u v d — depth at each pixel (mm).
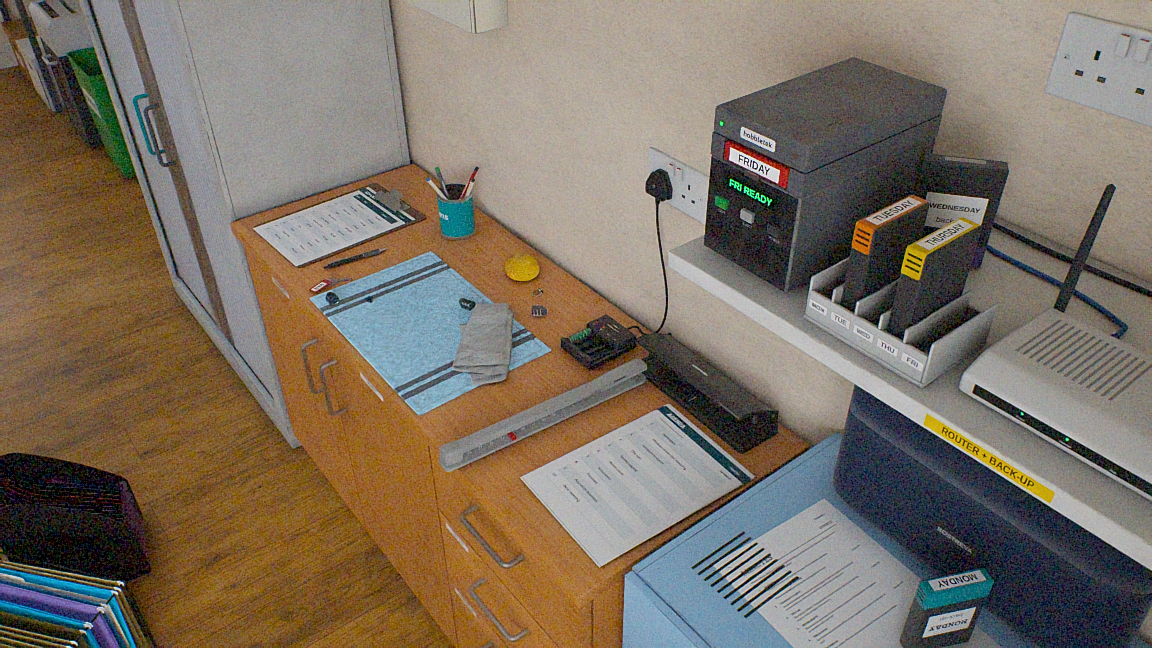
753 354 1537
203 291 2840
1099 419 742
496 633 1661
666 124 1493
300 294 1834
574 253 1879
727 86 1350
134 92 2533
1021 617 1087
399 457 1731
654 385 1596
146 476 2447
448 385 1595
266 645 2026
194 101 1944
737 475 1415
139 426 2606
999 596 1105
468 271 1897
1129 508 706
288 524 2308
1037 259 995
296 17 1962
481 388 1594
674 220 1572
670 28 1401
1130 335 883
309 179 2164
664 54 1434
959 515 1111
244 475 2447
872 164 920
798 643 1111
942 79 1067
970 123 1059
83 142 4138
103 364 2837
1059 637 1051
